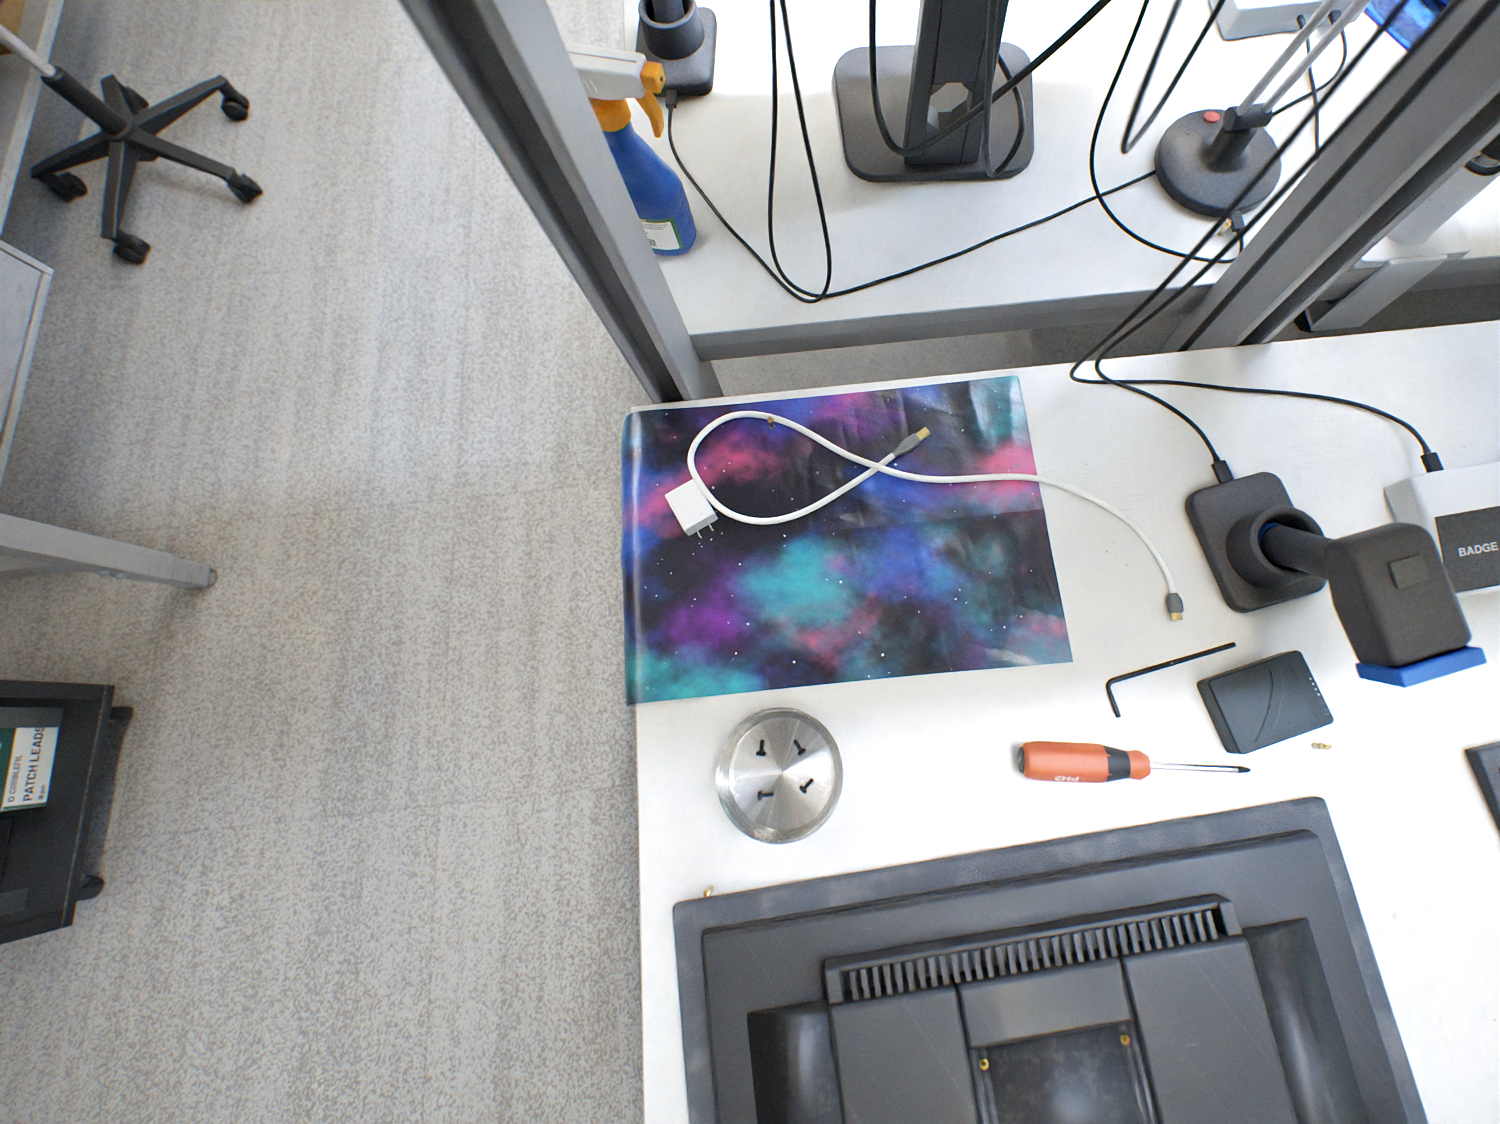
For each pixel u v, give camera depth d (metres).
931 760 0.630
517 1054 1.279
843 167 0.808
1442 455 0.700
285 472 1.599
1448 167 0.506
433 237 1.766
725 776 0.615
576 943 1.327
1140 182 0.796
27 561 1.268
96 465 1.612
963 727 0.637
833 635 0.661
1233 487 0.674
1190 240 0.774
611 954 1.321
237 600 1.519
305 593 1.521
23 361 1.204
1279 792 0.618
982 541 0.684
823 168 0.809
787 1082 0.523
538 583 1.518
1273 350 0.735
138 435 1.631
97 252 1.771
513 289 1.721
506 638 1.487
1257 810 0.601
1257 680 0.621
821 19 0.870
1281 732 0.608
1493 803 0.603
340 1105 1.262
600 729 1.433
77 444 1.627
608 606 1.502
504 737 1.432
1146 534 0.684
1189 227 0.778
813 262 0.774
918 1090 0.503
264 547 1.551
